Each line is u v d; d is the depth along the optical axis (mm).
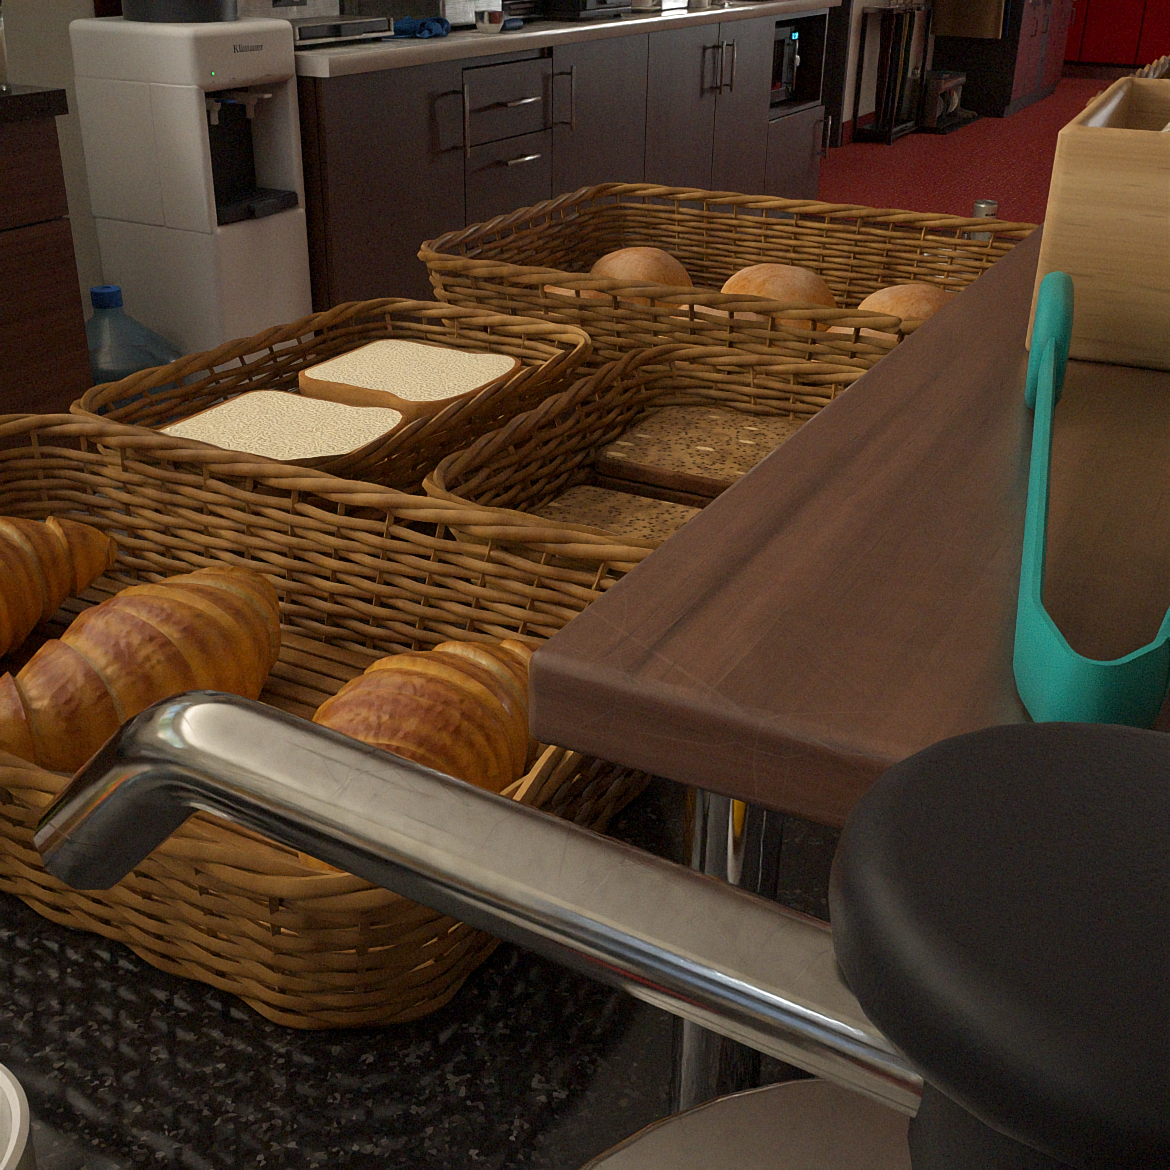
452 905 118
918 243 1010
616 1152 160
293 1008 372
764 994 106
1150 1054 77
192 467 636
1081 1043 78
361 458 617
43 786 364
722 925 109
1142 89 548
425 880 118
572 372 783
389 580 556
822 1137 161
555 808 402
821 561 301
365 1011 372
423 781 121
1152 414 394
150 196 2816
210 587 502
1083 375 427
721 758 249
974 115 9110
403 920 348
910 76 8505
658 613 277
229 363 2909
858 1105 166
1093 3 11377
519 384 720
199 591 492
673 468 677
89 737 448
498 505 639
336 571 567
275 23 2817
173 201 2793
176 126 2717
